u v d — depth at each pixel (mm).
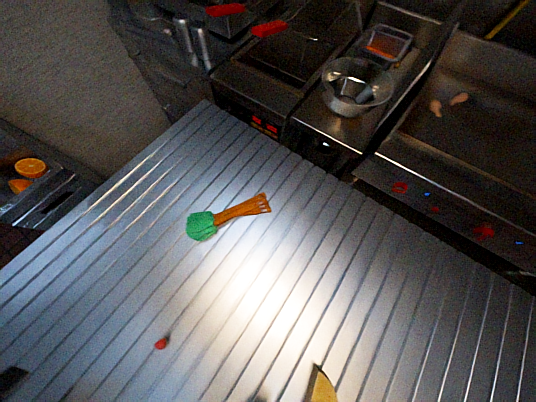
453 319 456
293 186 588
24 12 679
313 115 641
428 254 514
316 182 594
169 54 772
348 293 475
